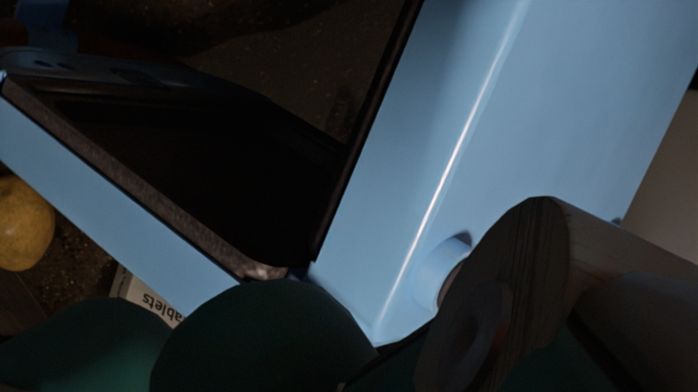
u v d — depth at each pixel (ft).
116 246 0.829
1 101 0.923
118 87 1.048
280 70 1.340
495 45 0.610
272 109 1.249
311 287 0.273
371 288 0.668
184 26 1.294
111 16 1.295
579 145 0.786
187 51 1.333
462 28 0.620
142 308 0.351
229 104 1.189
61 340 0.324
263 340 0.247
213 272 0.751
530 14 0.610
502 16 0.606
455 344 0.168
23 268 1.608
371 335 0.675
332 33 1.270
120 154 0.935
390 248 0.658
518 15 0.603
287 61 1.324
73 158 0.854
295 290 0.265
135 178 0.812
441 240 0.672
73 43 1.246
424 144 0.640
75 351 0.320
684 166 1.055
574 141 0.773
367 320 0.671
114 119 1.015
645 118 0.883
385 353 0.225
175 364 0.250
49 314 2.049
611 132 0.830
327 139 1.206
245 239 0.853
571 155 0.783
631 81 0.808
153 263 0.799
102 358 0.323
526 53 0.632
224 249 0.751
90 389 0.313
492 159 0.671
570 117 0.742
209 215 0.874
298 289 0.266
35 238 1.573
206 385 0.242
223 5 1.254
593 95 0.757
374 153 0.659
